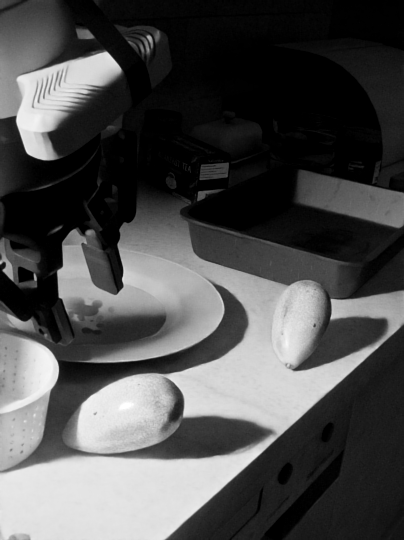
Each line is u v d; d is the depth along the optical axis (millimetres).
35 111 345
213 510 582
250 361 762
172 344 735
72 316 797
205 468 603
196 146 1202
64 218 461
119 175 494
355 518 1021
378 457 1031
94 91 356
